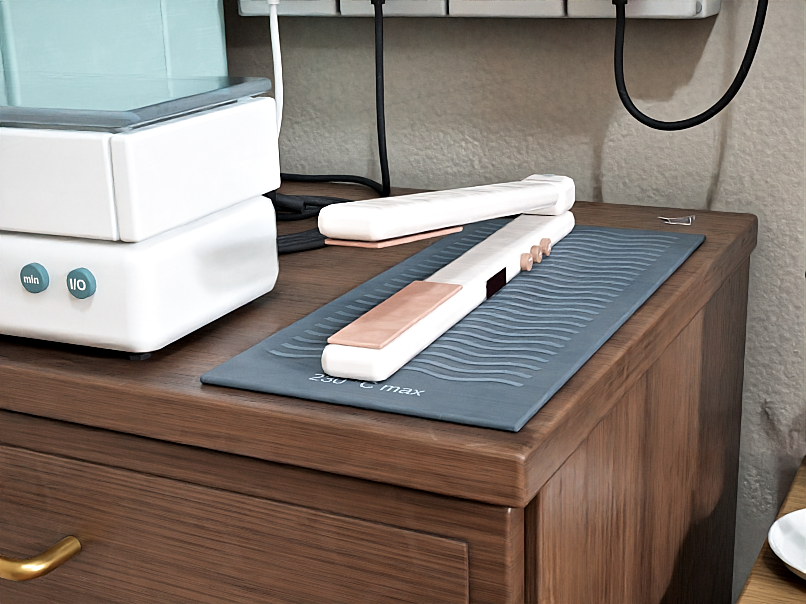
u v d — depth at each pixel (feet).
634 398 1.984
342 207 1.680
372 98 3.107
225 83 3.089
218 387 1.764
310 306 2.124
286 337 1.927
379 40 2.795
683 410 2.297
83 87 2.633
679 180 2.807
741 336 2.714
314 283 2.259
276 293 2.206
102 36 2.668
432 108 3.039
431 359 1.810
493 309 2.032
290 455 1.681
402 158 3.116
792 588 2.191
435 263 2.316
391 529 1.669
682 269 2.273
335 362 1.724
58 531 1.975
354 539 1.703
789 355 2.805
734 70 2.683
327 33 3.113
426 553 1.653
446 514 1.630
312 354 1.847
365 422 1.624
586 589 1.859
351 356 1.715
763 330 2.816
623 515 2.001
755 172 2.724
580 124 2.877
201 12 2.970
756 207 2.745
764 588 2.194
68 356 1.913
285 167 3.284
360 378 1.720
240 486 1.782
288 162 3.275
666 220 2.620
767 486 2.918
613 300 2.059
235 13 3.220
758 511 2.946
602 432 1.845
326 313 2.040
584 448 1.773
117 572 1.939
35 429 1.945
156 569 1.898
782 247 2.743
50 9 2.521
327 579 1.746
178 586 1.886
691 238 2.435
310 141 3.226
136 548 1.905
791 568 2.172
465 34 2.944
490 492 1.550
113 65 2.710
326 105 3.173
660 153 2.809
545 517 1.651
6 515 2.022
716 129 2.736
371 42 3.064
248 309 2.119
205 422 1.734
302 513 1.732
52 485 1.951
